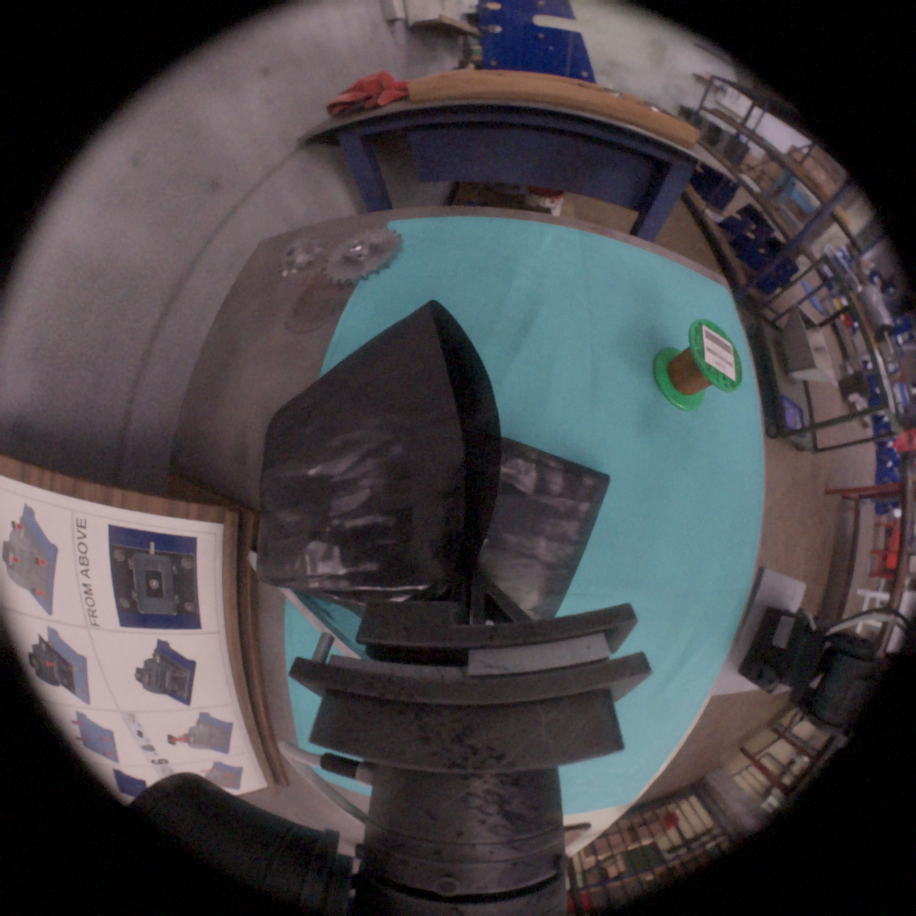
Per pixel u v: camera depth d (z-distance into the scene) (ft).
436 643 0.205
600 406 0.578
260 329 0.726
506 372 0.611
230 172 0.460
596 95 0.347
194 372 0.749
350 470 0.458
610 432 0.567
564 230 0.676
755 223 1.938
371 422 0.462
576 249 0.658
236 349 0.728
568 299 0.629
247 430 0.665
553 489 0.492
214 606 0.472
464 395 0.525
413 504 0.476
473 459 0.465
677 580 0.490
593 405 0.580
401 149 1.605
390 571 0.455
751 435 0.515
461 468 0.447
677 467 0.536
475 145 0.918
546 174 1.042
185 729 0.237
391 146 1.440
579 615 0.208
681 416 0.552
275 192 0.765
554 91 0.396
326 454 0.447
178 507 0.424
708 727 1.857
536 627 0.206
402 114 0.637
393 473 0.476
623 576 0.512
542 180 1.097
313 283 0.731
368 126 0.695
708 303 0.592
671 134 0.370
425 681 0.170
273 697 0.525
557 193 2.479
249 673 0.508
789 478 2.521
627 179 0.868
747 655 0.438
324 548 0.431
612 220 3.640
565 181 1.056
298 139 0.617
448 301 0.657
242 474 0.645
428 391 0.453
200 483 0.661
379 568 0.450
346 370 0.463
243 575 0.558
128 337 0.406
